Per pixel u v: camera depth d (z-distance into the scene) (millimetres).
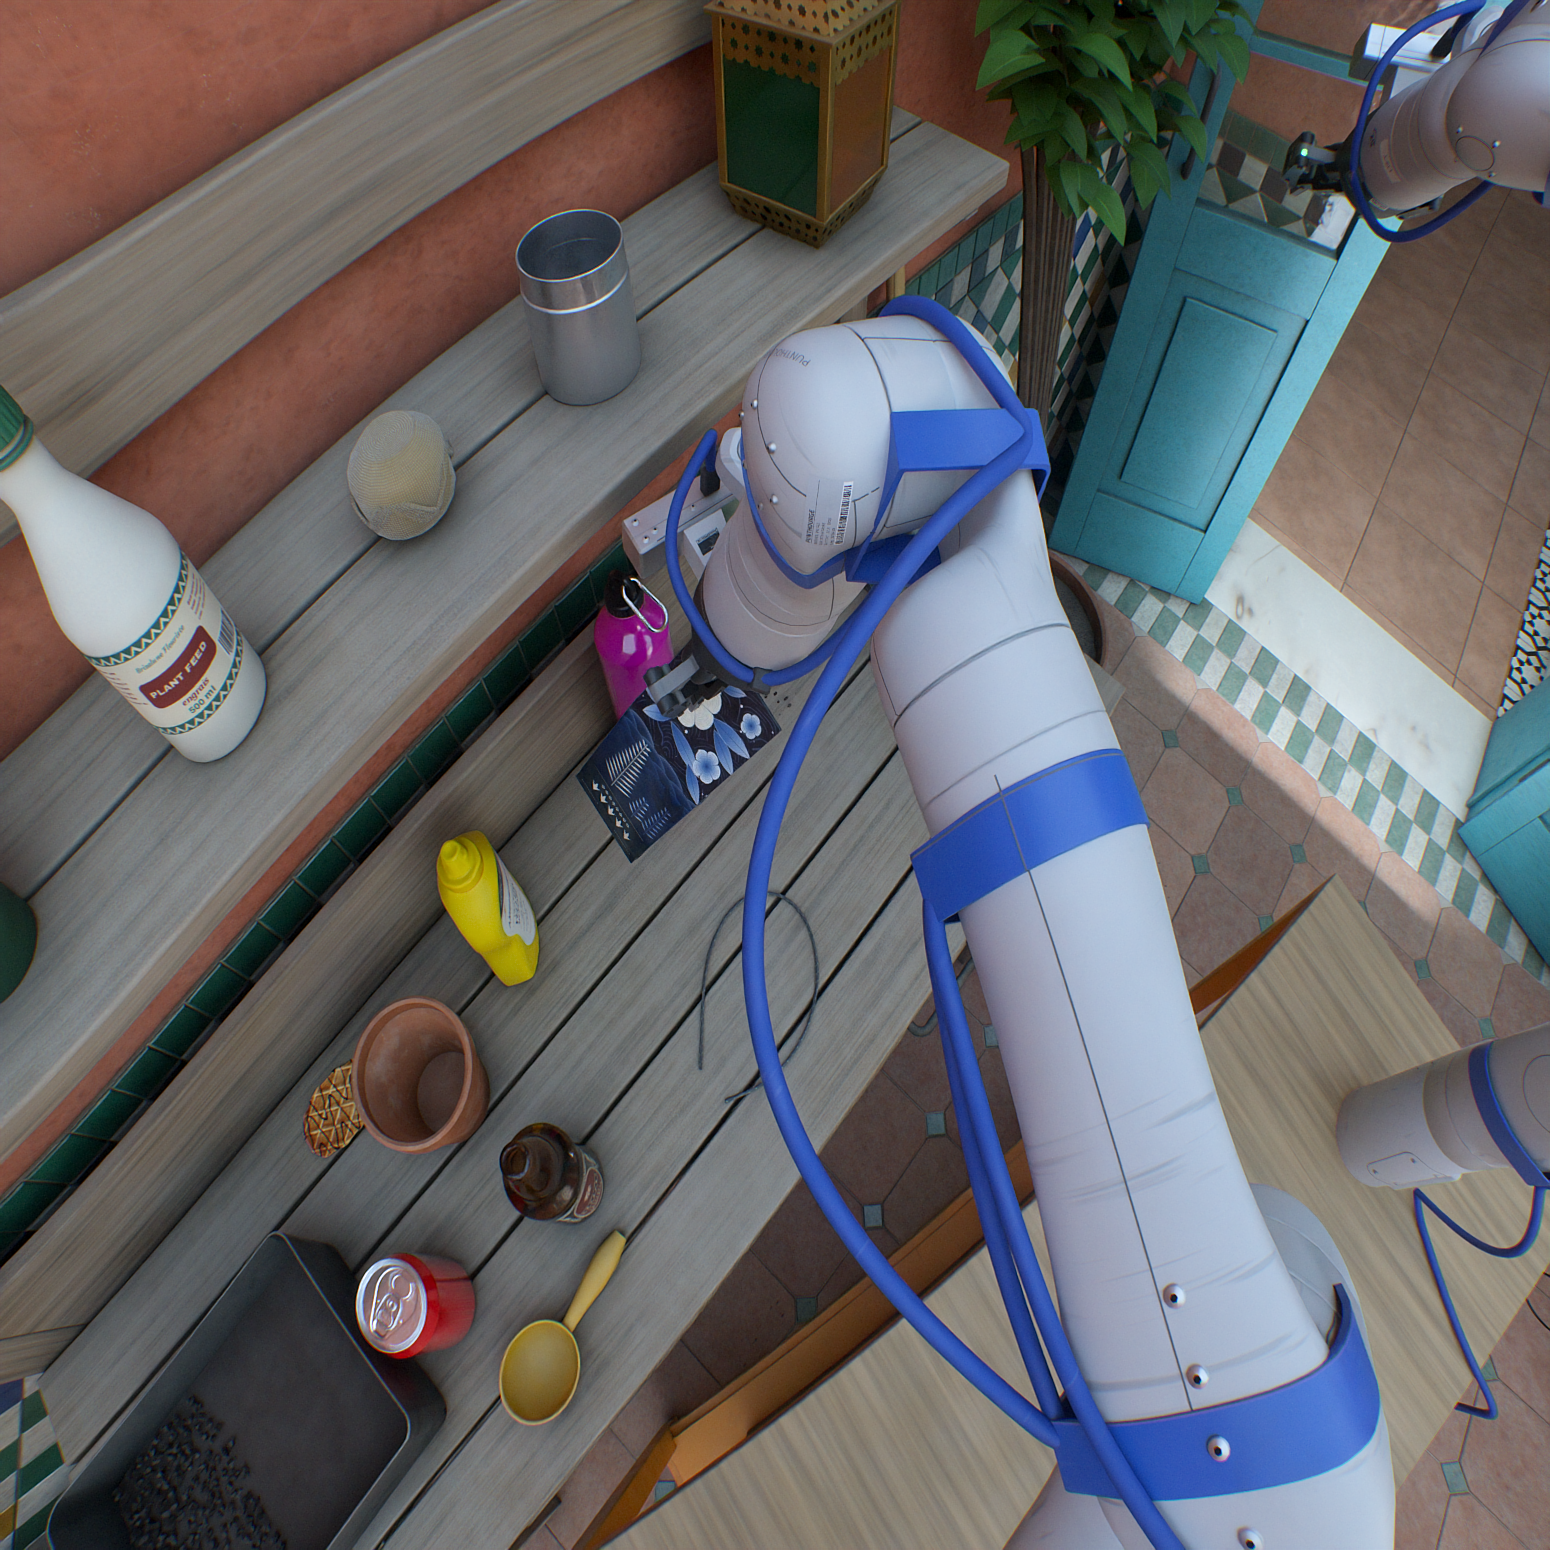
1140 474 1859
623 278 481
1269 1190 260
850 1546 620
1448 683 1989
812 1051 787
